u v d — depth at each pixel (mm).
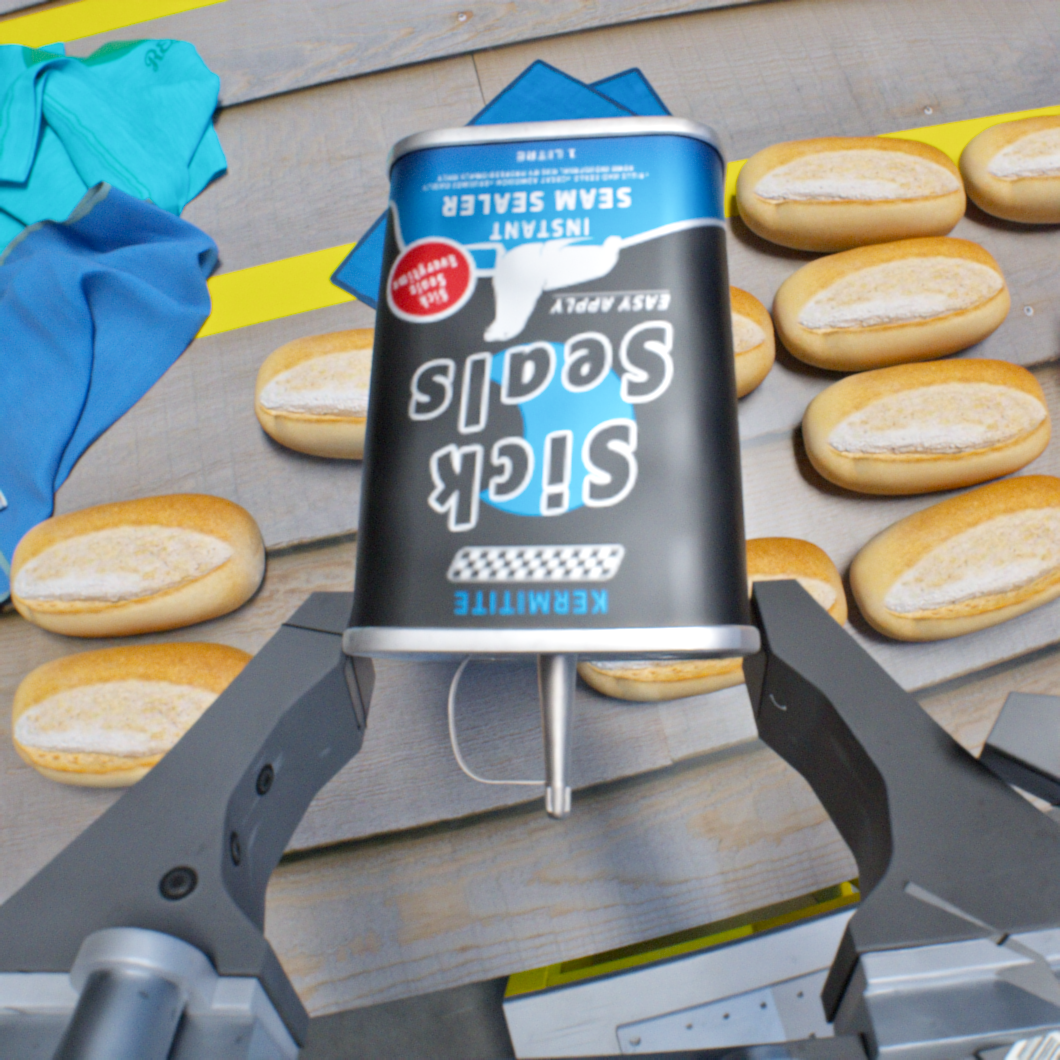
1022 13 551
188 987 92
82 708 341
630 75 516
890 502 434
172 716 343
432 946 357
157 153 464
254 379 444
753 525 428
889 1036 96
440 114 503
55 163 464
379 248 471
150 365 439
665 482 151
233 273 464
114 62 485
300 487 426
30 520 403
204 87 475
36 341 425
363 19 528
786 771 389
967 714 400
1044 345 467
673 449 153
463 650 141
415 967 354
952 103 521
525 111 503
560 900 366
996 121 517
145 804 120
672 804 383
